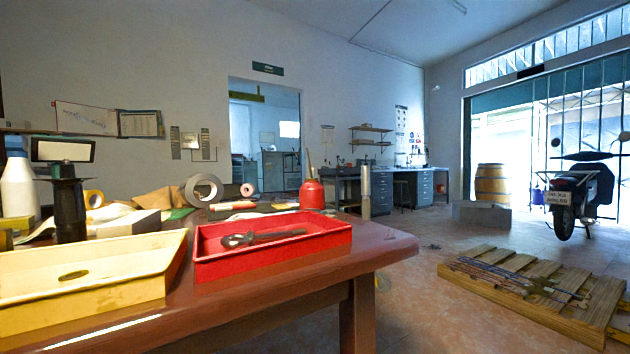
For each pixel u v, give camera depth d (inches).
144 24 98.02
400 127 187.97
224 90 115.76
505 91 197.08
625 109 278.57
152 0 99.22
